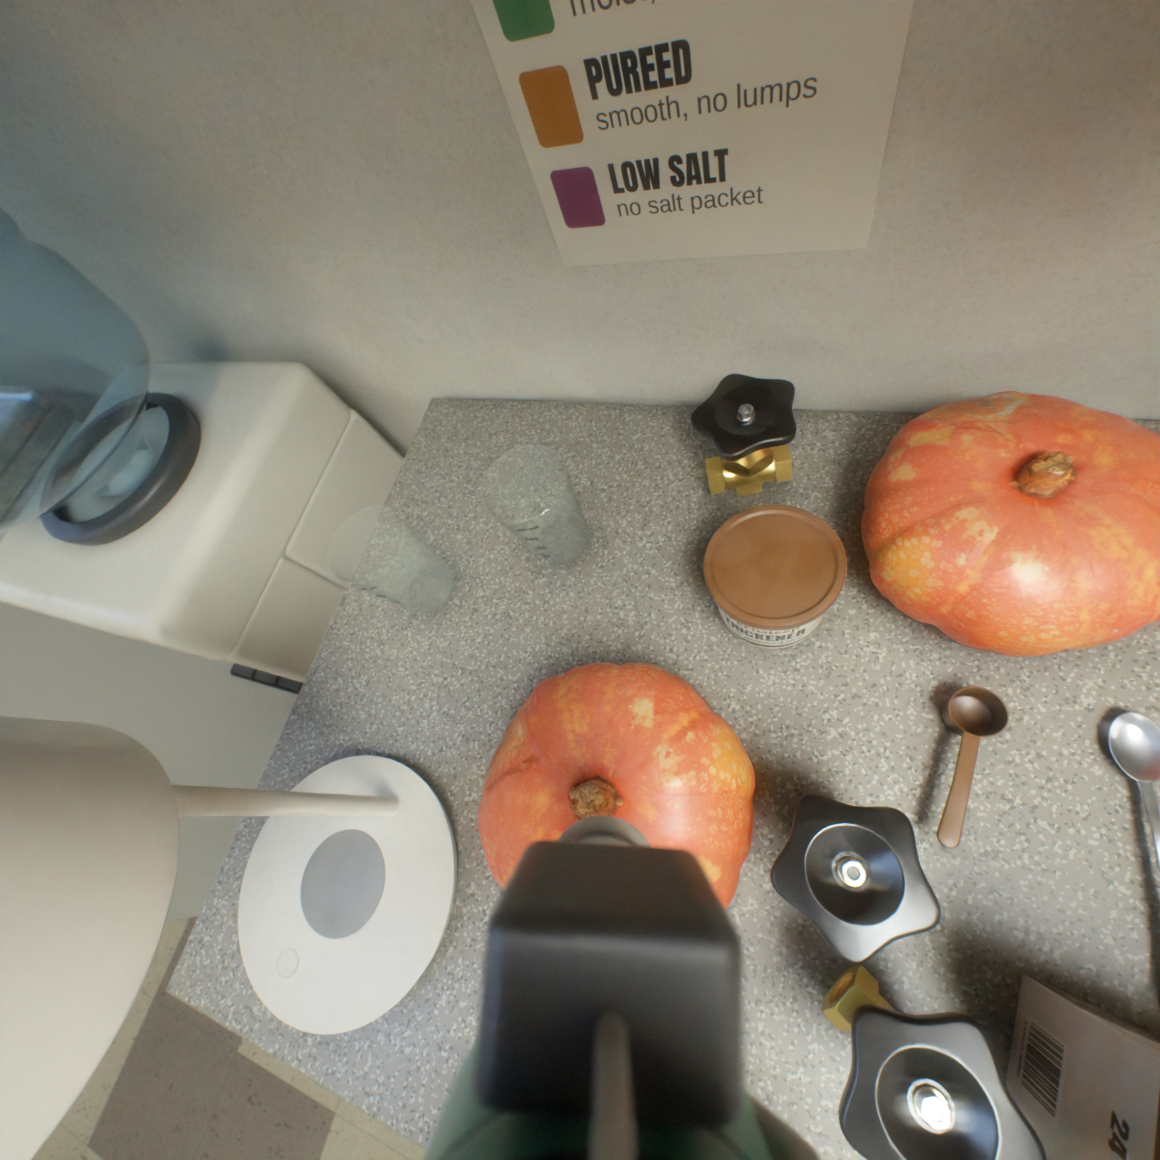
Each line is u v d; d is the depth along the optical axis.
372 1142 1.129
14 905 0.169
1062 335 0.371
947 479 0.332
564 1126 0.061
